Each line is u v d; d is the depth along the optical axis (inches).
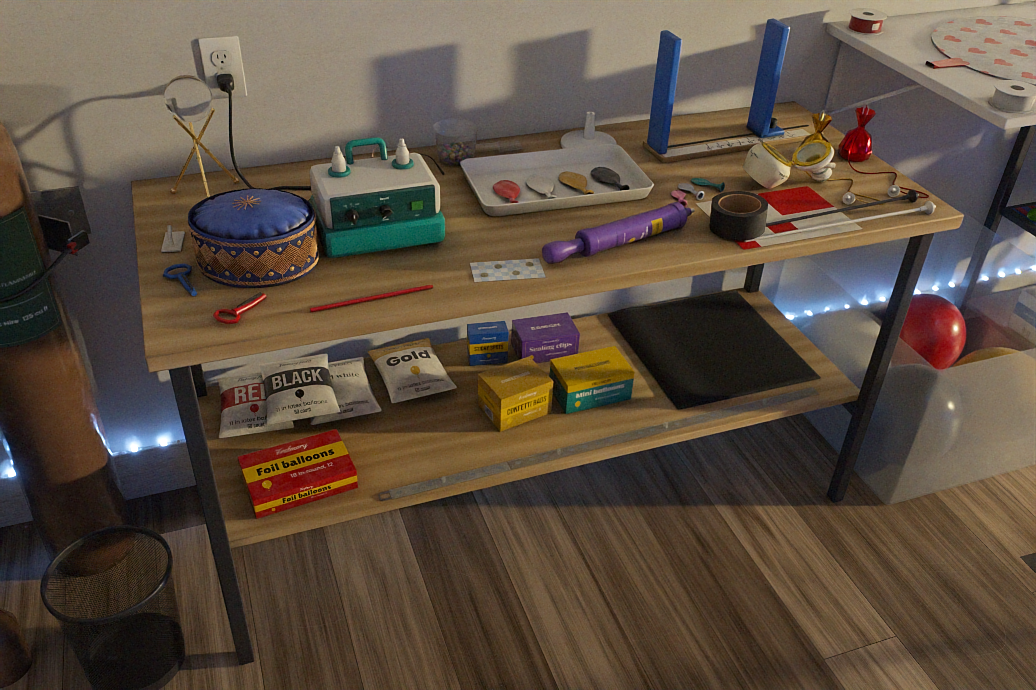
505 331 84.31
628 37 78.17
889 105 92.35
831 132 82.27
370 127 74.80
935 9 87.59
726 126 82.56
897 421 88.46
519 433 78.73
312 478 70.97
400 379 81.63
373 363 85.62
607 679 73.75
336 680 72.86
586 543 84.77
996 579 83.30
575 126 81.30
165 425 84.38
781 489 91.16
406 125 75.77
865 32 81.75
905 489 91.81
